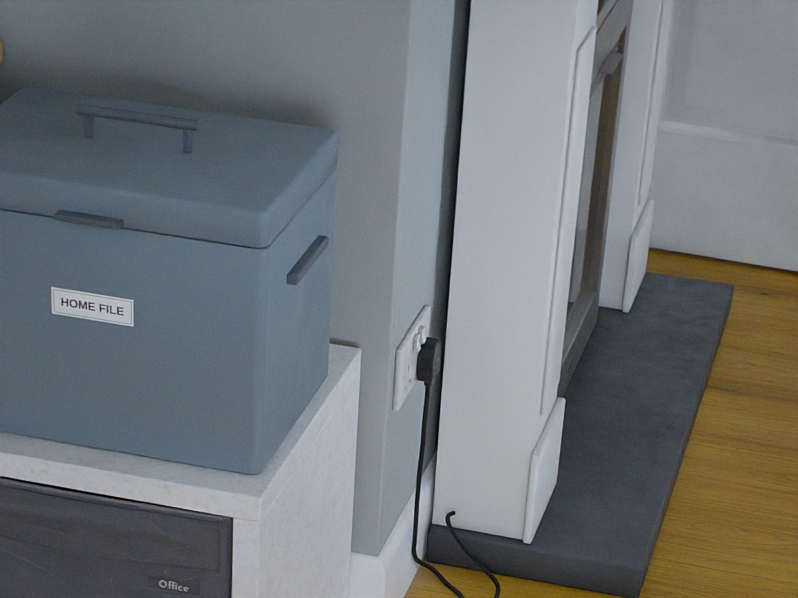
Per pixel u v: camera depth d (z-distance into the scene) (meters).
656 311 3.651
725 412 3.442
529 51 2.611
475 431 2.881
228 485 2.267
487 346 2.816
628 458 3.175
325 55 2.440
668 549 3.047
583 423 3.266
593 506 3.041
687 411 3.324
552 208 2.701
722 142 3.873
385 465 2.693
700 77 3.831
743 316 3.779
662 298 3.701
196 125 2.247
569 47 2.596
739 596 2.946
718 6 3.762
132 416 2.285
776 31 3.754
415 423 2.834
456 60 2.678
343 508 2.641
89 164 2.219
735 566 3.017
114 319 2.233
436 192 2.702
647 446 3.212
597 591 2.930
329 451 2.514
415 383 2.787
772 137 3.853
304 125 2.487
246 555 2.286
